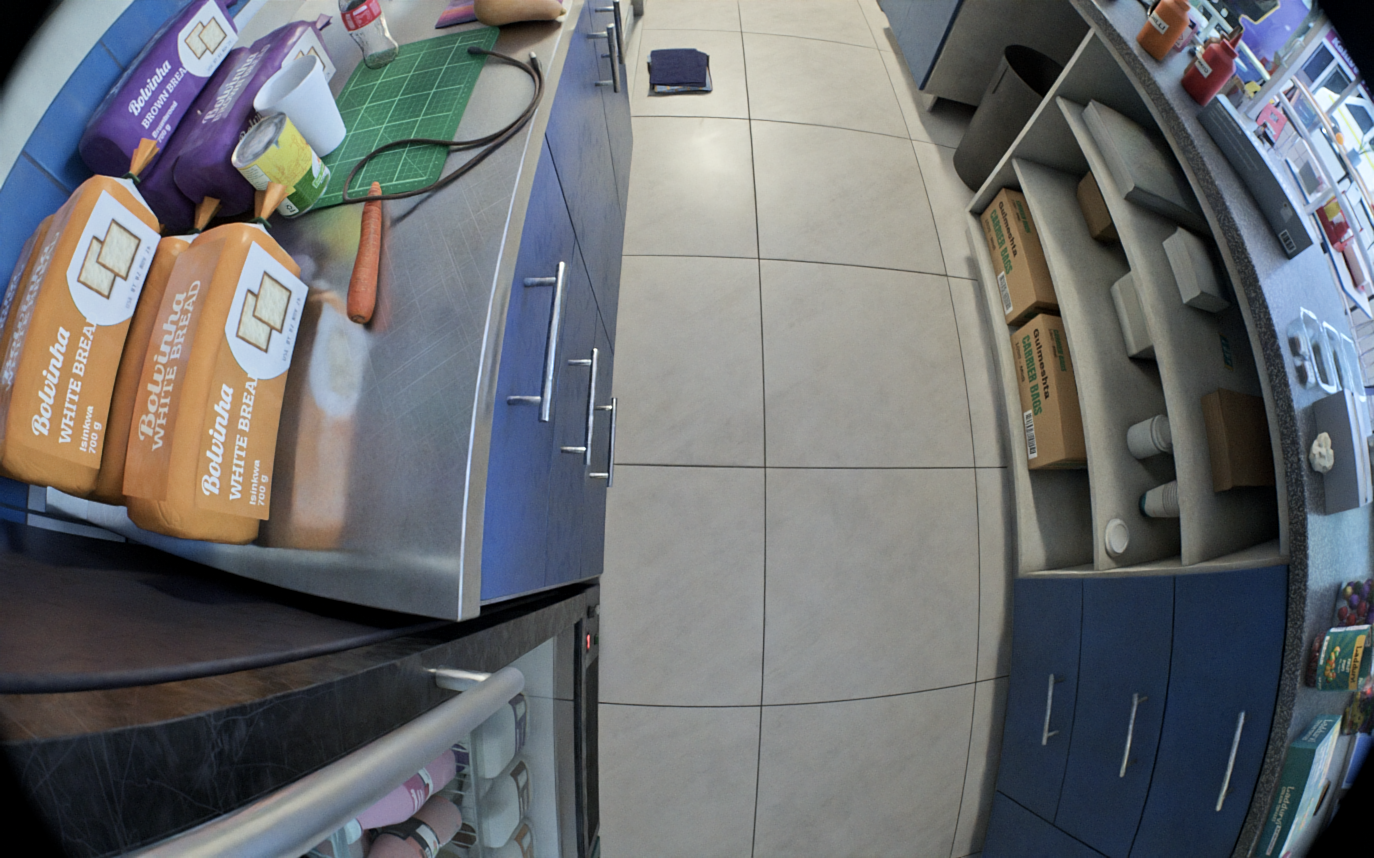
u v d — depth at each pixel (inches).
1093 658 29.69
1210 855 10.01
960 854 38.90
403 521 14.16
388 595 13.57
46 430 6.52
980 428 51.75
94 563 9.15
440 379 15.30
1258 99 18.84
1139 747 21.48
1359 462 9.68
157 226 11.16
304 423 14.89
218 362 11.17
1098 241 40.74
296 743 6.20
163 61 10.33
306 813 3.82
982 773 41.76
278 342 14.13
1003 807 35.32
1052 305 44.35
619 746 43.45
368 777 5.38
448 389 15.22
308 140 16.53
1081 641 31.86
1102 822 21.77
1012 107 44.80
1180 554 32.15
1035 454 44.59
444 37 20.06
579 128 27.62
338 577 13.64
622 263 56.17
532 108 18.09
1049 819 28.08
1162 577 24.01
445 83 18.91
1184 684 19.33
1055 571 39.84
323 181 17.11
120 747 2.47
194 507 10.15
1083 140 31.59
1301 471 12.77
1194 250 26.34
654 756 43.22
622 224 50.79
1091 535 43.98
